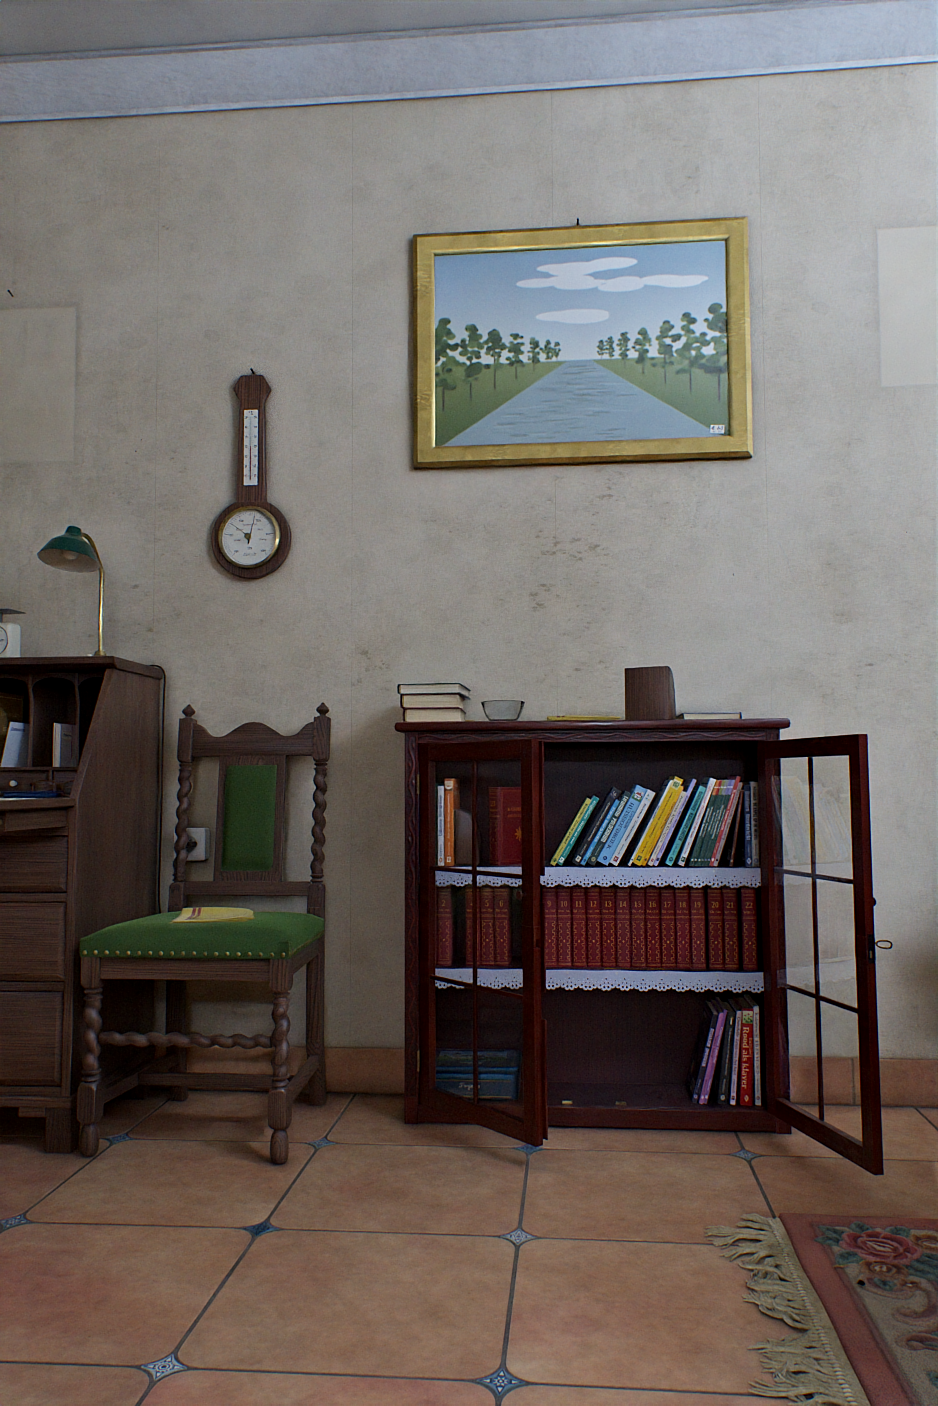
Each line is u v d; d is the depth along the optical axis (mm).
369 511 2838
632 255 2815
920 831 2649
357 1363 1468
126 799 2613
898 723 2672
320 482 2856
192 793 2827
